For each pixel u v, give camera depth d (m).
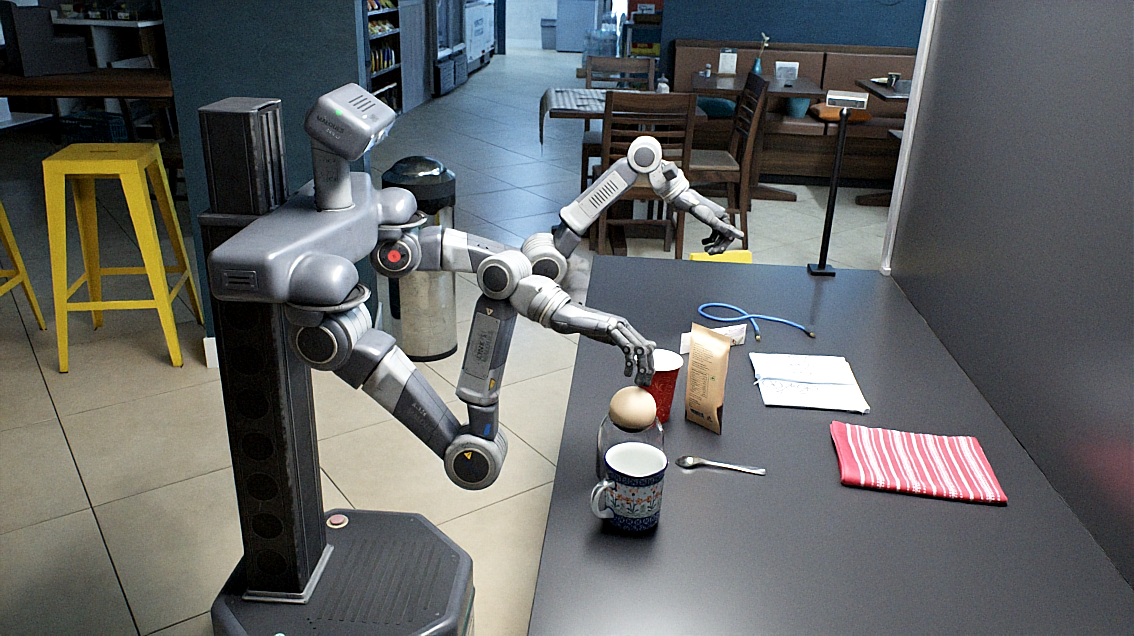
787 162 6.043
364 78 3.136
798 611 1.041
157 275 3.093
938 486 1.277
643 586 1.075
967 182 1.718
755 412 1.499
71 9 6.792
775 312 1.931
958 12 1.823
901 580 1.099
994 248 1.573
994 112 1.609
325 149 1.434
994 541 1.180
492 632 2.001
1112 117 1.210
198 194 2.980
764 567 1.115
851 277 2.163
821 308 1.962
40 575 2.137
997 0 1.627
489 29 12.024
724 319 1.870
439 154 6.740
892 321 1.902
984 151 1.644
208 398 2.999
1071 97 1.327
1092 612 1.054
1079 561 1.145
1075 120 1.311
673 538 1.166
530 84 10.560
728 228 1.664
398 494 2.500
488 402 1.326
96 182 5.656
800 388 1.576
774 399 1.520
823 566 1.120
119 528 2.318
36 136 6.934
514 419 2.923
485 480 1.347
